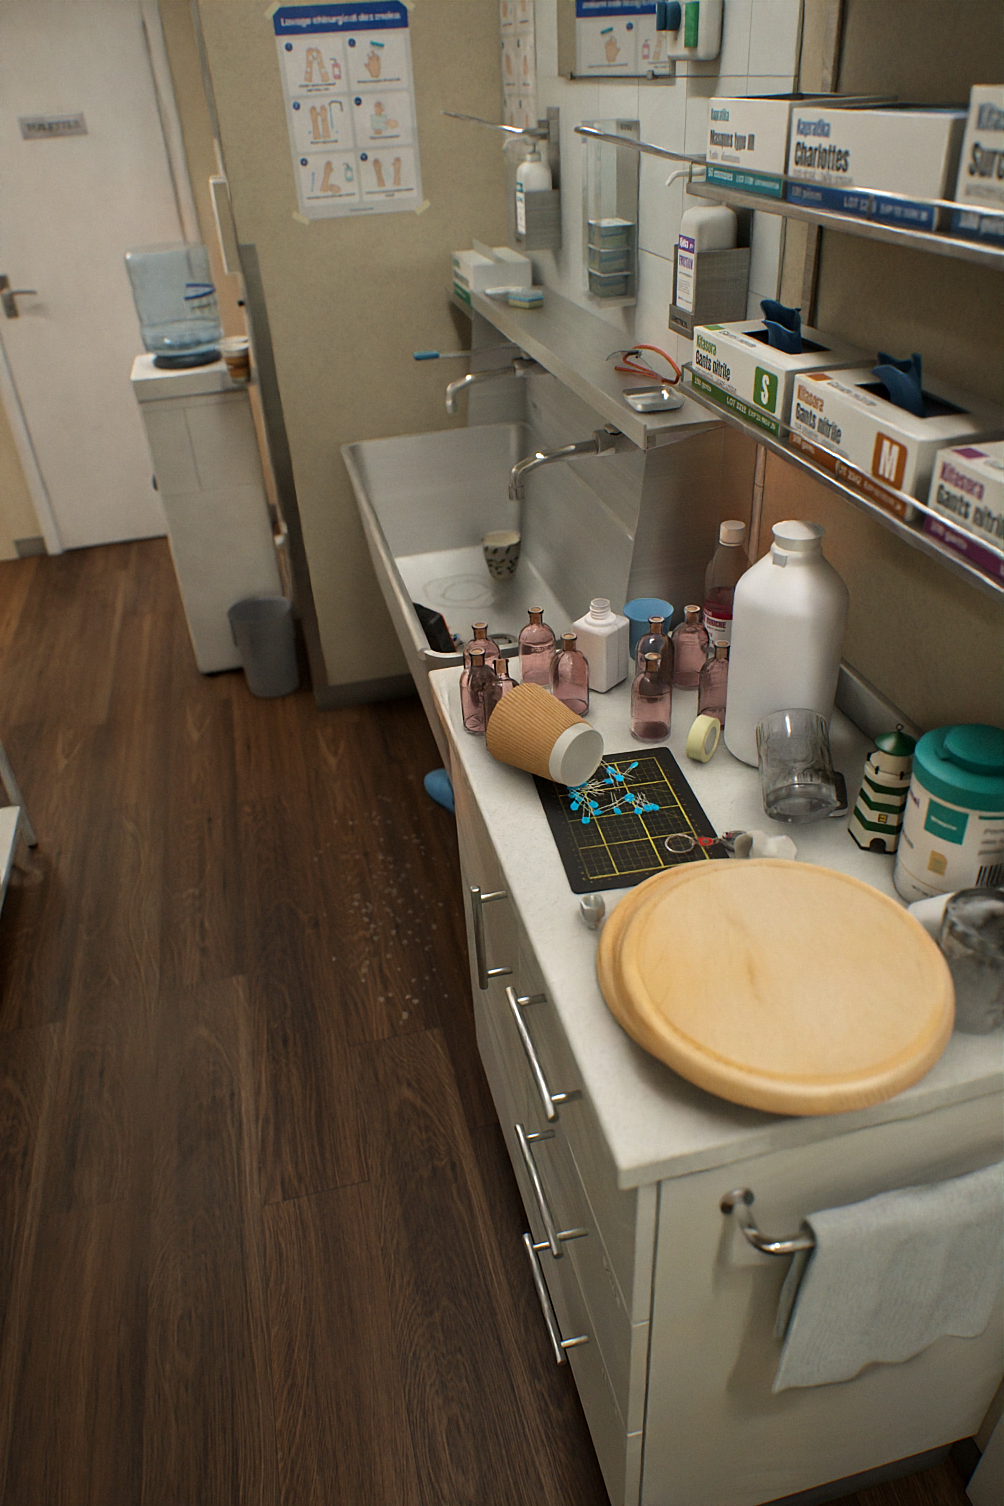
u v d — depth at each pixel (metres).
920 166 0.820
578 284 2.106
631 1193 0.879
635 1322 0.978
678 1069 0.817
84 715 3.223
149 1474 1.450
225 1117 1.951
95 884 2.540
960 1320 0.993
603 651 1.379
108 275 3.866
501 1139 1.880
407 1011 2.147
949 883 0.993
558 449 1.686
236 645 3.209
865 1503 1.374
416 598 2.369
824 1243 0.847
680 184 1.558
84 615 3.829
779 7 1.208
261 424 4.280
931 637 1.153
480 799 1.232
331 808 2.749
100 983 2.259
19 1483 1.447
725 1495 1.252
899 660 1.223
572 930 1.040
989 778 0.938
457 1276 1.670
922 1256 0.890
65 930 2.407
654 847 1.136
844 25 1.105
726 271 1.387
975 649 1.080
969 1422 1.317
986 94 0.735
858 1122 0.862
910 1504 1.369
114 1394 1.543
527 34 2.135
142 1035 2.130
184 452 2.987
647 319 1.781
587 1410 1.361
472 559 2.536
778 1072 0.787
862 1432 1.248
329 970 2.256
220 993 2.216
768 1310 1.019
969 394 0.985
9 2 3.375
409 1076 2.008
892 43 1.034
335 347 2.624
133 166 3.702
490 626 2.233
